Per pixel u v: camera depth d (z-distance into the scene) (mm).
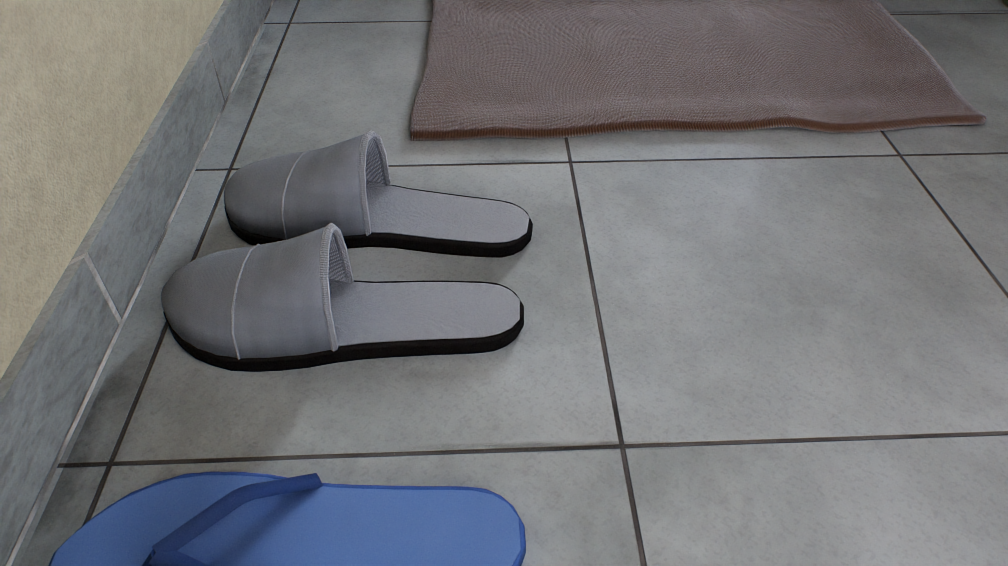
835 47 873
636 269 595
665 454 468
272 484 420
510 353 529
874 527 432
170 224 634
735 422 486
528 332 544
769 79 814
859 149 724
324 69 840
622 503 442
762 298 571
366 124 754
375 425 483
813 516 437
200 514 397
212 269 516
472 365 521
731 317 556
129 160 581
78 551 403
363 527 414
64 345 470
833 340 539
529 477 455
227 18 793
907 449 471
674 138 737
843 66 838
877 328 548
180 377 511
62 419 466
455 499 427
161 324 548
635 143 730
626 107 761
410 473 457
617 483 452
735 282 584
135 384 507
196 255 605
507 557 402
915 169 700
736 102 774
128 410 491
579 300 569
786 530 430
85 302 497
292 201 585
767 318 555
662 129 743
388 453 467
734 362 524
